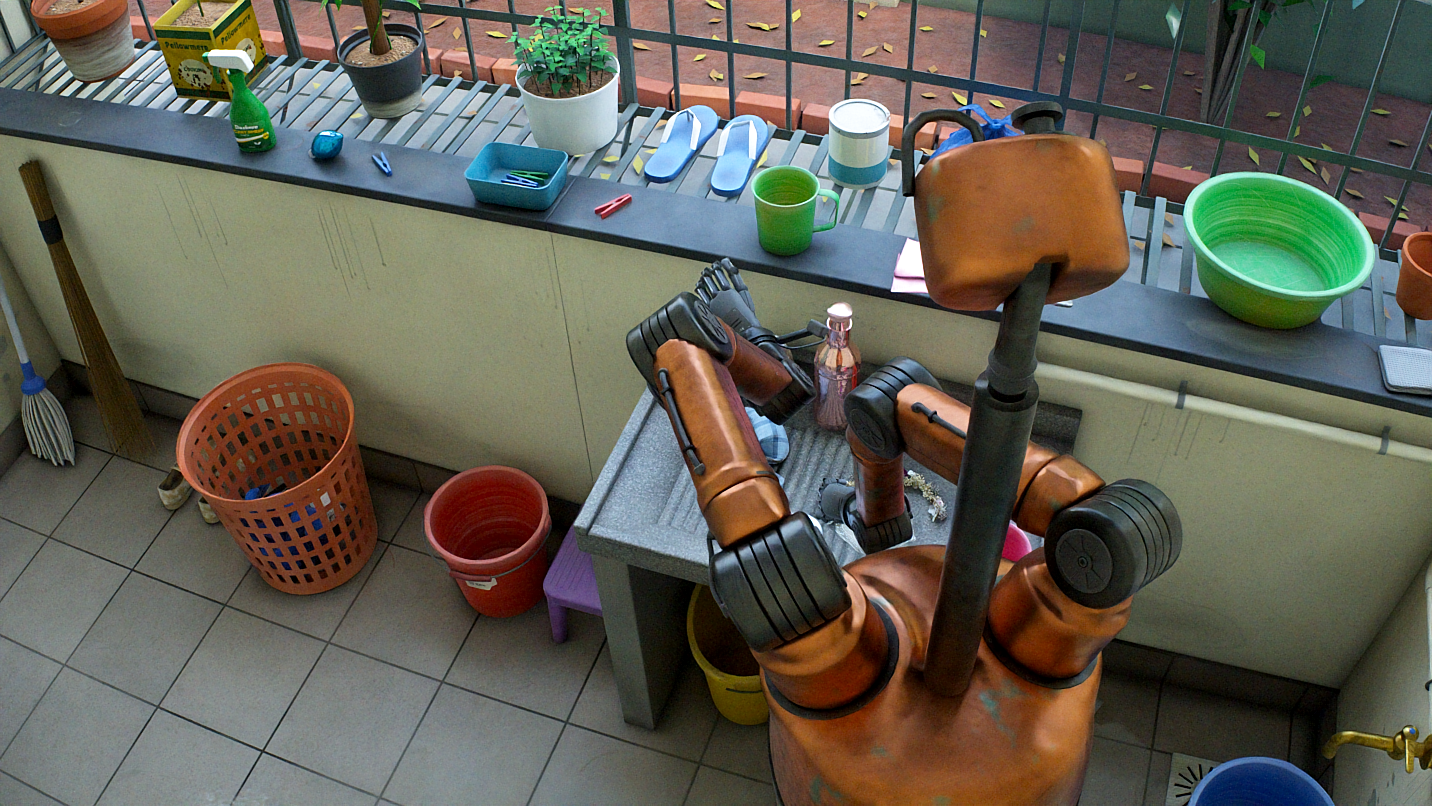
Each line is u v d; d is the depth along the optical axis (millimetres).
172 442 3121
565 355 2429
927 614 1330
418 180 2270
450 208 2222
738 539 1192
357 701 2570
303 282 2557
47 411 2985
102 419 3003
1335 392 1824
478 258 2312
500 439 2717
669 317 1351
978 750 1213
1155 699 2491
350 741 2501
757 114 3960
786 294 2108
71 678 2613
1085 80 4087
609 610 2198
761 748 2466
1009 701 1249
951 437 1317
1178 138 3837
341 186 2280
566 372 2466
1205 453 2030
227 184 2412
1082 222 814
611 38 4377
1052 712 1246
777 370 1571
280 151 2368
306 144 2379
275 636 2691
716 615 2558
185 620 2724
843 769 1224
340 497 2605
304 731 2519
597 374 2437
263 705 2564
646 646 2295
